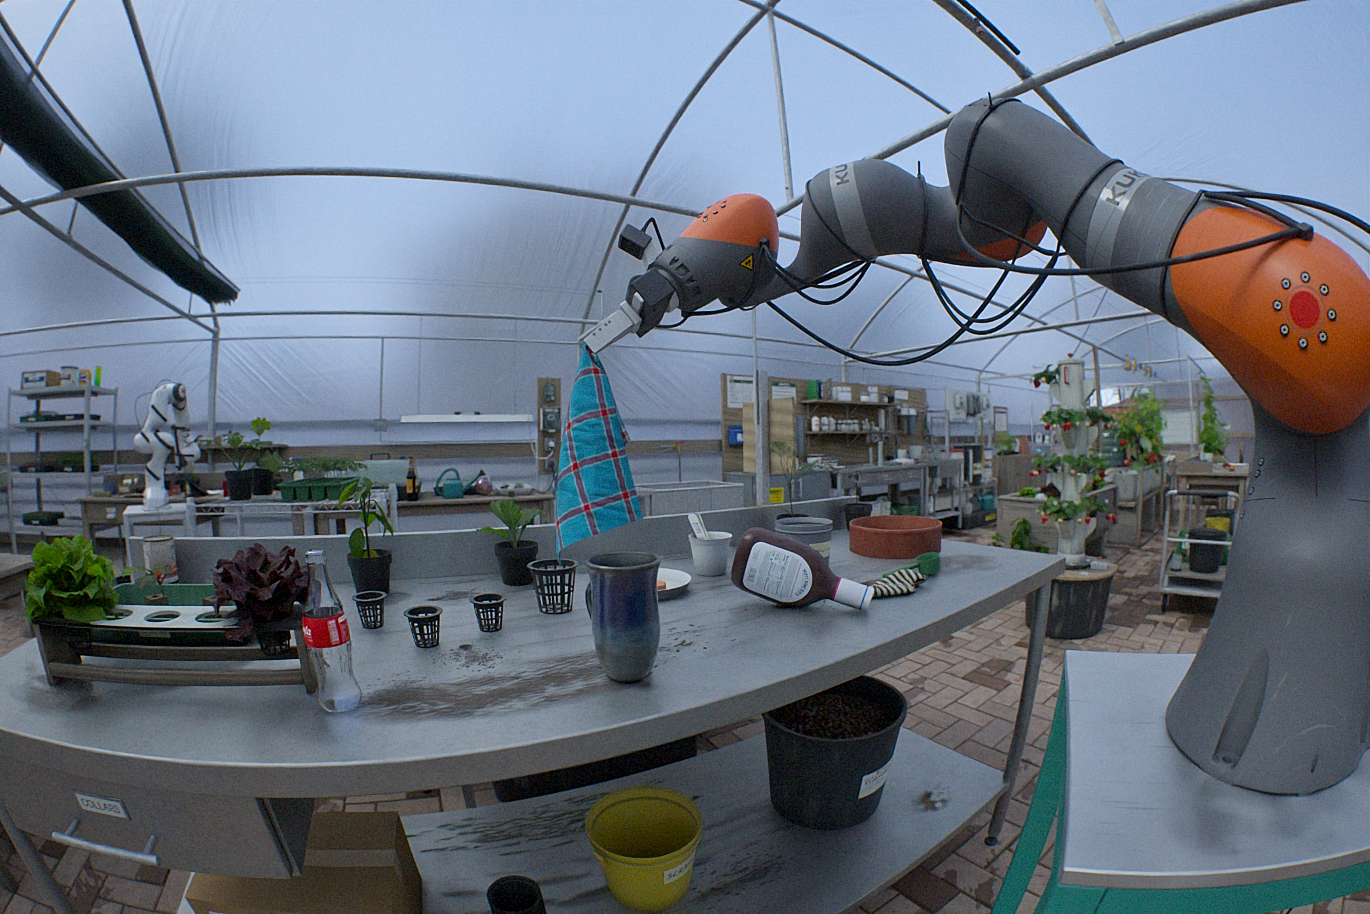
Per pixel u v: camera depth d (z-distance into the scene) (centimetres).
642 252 70.2
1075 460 233.3
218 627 38.9
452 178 147.3
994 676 200.6
